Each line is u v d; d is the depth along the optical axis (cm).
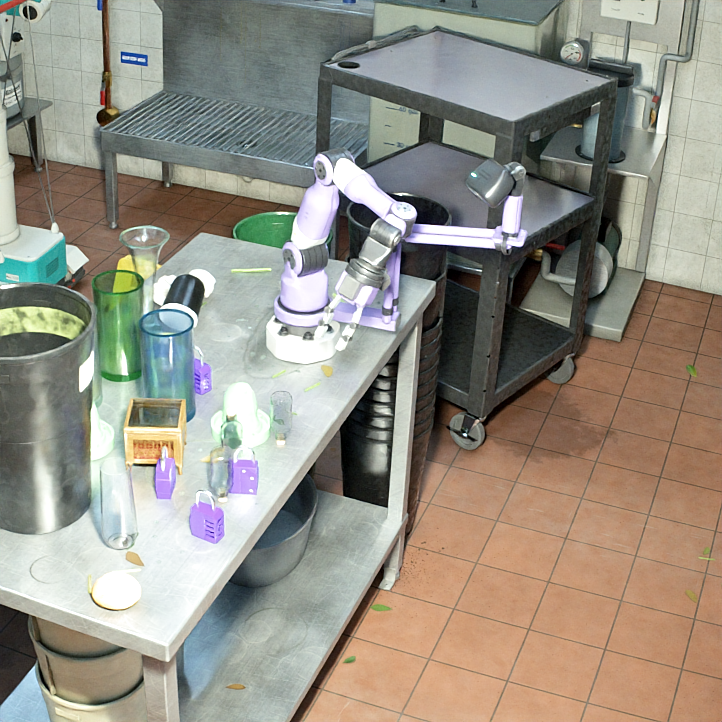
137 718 234.0
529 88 354.8
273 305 280.5
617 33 441.8
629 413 407.4
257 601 296.0
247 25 500.2
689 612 326.2
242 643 283.7
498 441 391.4
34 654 304.5
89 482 214.3
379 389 318.3
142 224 513.5
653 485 374.3
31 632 224.1
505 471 378.1
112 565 204.4
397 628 318.8
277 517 322.6
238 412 232.9
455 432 385.1
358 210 313.6
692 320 462.6
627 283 474.6
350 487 340.6
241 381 253.5
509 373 388.3
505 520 358.0
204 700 268.0
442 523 356.0
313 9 468.0
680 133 456.6
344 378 255.9
